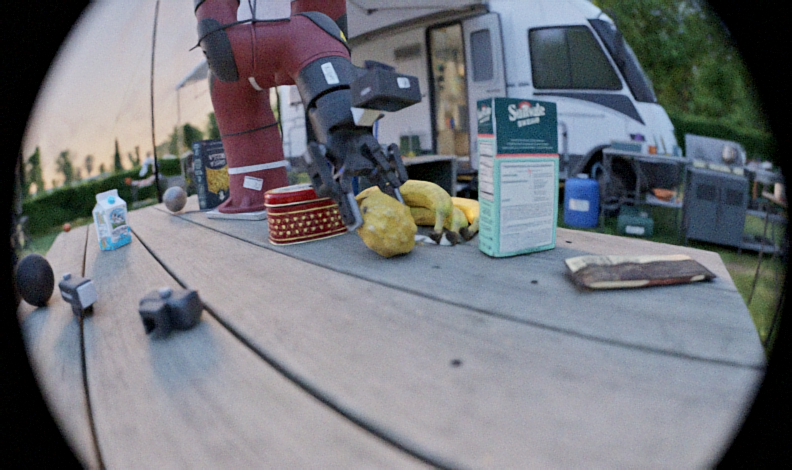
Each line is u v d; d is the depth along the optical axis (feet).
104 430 0.405
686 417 0.388
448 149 14.955
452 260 1.266
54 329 0.719
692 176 7.033
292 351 0.747
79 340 0.708
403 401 0.581
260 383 0.630
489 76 12.226
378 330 0.830
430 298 1.019
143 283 1.156
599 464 0.370
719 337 0.560
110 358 0.641
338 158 1.296
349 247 1.487
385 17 12.430
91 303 0.829
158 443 0.422
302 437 0.494
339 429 0.516
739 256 6.350
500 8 11.250
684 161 7.130
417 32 13.940
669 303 0.774
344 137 1.339
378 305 0.959
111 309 0.914
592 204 9.816
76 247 1.866
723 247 7.115
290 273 1.224
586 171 12.466
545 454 0.419
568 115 11.060
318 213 1.603
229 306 0.971
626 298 0.849
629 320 0.738
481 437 0.478
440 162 7.702
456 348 0.734
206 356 0.710
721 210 6.493
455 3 11.241
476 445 0.463
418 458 0.482
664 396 0.459
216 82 1.920
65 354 0.606
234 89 1.949
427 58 14.026
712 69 18.362
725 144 6.986
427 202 1.607
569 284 0.987
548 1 9.949
